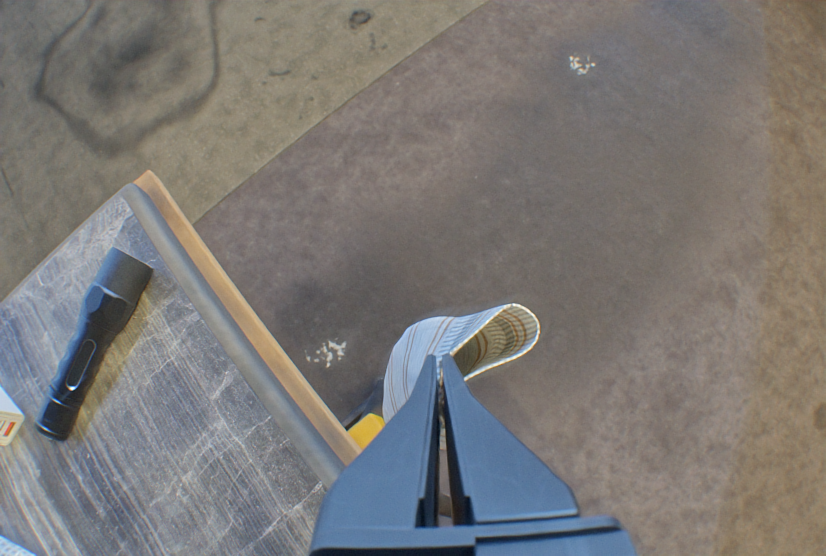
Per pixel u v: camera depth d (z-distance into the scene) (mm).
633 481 950
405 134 1231
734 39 1216
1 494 320
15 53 1540
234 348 337
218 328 342
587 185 1141
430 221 1159
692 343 1013
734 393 971
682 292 1046
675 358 1009
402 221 1166
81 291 359
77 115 1393
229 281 391
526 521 101
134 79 1400
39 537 308
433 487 138
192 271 361
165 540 300
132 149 1323
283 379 357
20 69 1506
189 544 298
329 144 1247
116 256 326
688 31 1236
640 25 1256
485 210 1151
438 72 1274
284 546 293
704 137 1143
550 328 1059
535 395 1024
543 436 999
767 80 1169
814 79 1156
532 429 1005
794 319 995
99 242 369
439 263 1128
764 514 888
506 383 1038
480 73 1259
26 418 335
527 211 1139
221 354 332
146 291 352
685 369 1000
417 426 136
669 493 933
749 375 976
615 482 954
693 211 1094
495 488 110
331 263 1157
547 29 1280
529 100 1221
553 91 1222
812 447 911
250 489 305
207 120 1316
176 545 299
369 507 107
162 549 298
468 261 1122
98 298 320
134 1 1513
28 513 314
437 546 96
